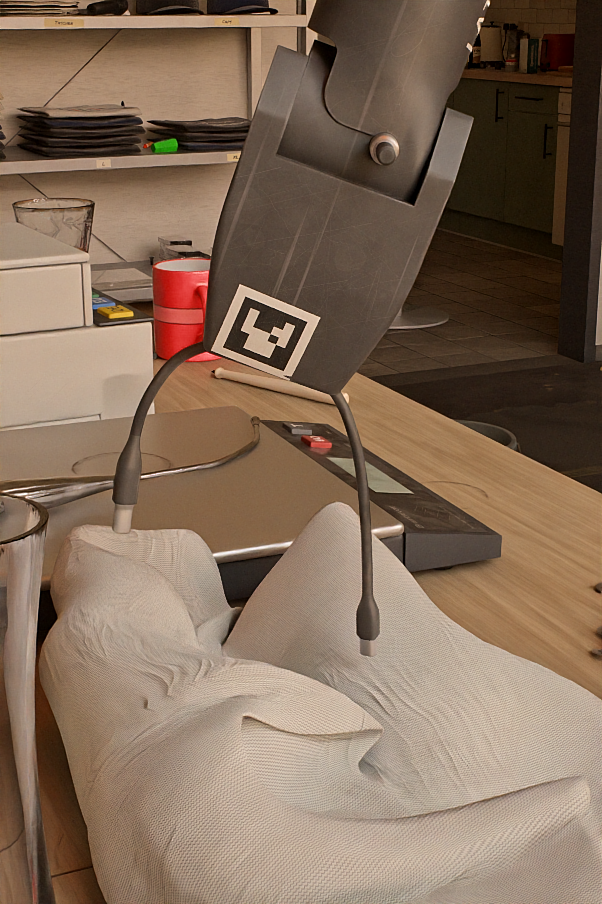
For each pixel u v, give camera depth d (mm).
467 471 1121
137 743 571
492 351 5358
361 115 549
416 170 556
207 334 587
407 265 565
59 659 656
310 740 594
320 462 1037
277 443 1040
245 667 592
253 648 738
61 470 981
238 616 799
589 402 4663
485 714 639
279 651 718
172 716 573
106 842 556
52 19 3629
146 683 594
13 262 1132
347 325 575
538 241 7327
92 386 1192
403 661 662
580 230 5088
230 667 591
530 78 7026
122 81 4188
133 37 4165
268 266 566
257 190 556
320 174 553
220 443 1041
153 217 4344
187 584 791
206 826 518
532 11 7979
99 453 1018
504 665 668
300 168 553
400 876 504
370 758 621
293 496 929
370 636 645
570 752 635
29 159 3739
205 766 536
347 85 546
